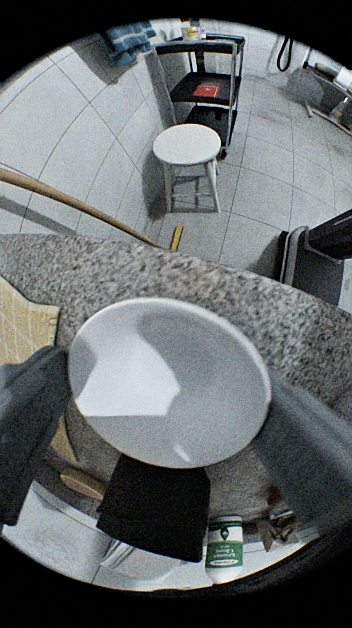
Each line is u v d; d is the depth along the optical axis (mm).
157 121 472
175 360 97
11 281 124
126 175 526
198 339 90
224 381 83
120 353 85
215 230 925
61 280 112
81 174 324
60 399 50
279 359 99
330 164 670
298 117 590
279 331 96
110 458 141
